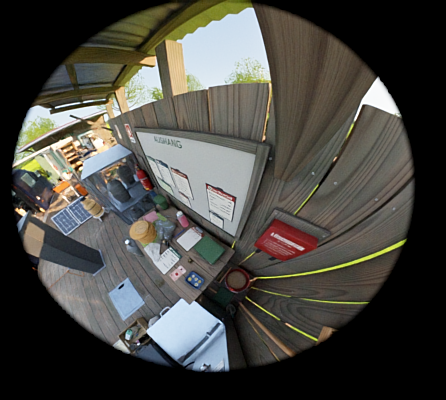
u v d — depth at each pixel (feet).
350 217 0.627
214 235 3.357
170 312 2.052
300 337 0.523
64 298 2.048
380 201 0.405
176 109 1.183
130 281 3.785
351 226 0.644
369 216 0.503
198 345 1.455
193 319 1.934
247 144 0.850
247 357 0.683
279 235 1.114
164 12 0.422
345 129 0.416
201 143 1.223
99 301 2.664
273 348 0.609
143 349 1.017
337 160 0.546
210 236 3.109
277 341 0.601
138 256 4.838
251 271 3.760
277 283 2.202
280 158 0.433
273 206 1.174
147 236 2.732
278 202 1.097
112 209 3.907
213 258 2.388
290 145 0.291
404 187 0.250
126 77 2.041
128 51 0.913
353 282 0.560
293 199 0.955
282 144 0.310
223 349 0.865
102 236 5.527
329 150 0.548
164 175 2.675
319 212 0.828
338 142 0.483
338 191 0.628
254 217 1.517
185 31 0.797
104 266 4.092
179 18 0.505
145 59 1.177
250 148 0.856
